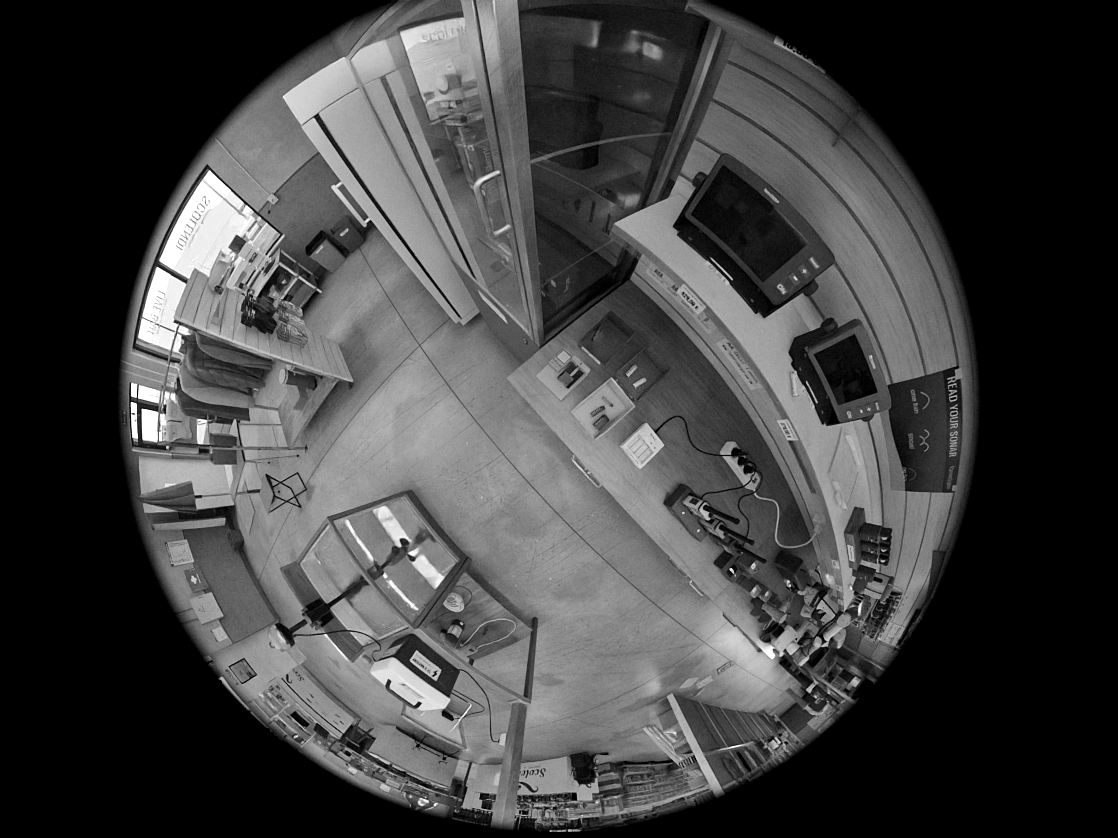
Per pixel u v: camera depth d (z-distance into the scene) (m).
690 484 0.650
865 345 0.141
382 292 1.783
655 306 0.741
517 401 1.607
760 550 0.594
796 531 0.592
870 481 0.234
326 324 1.760
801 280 0.199
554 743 0.902
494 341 1.675
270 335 0.817
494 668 1.241
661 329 0.727
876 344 0.154
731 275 0.316
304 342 1.018
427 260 0.962
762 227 0.201
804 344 0.258
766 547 0.593
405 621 0.637
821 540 0.502
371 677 1.085
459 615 1.214
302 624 0.362
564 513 1.490
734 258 0.278
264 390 1.674
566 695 1.159
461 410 1.603
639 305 0.741
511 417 1.592
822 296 0.237
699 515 0.528
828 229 0.143
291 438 1.358
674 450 0.668
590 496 1.505
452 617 1.209
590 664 1.247
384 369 1.661
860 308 0.164
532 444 1.563
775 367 0.295
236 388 0.716
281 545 1.370
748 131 0.126
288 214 0.965
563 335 0.726
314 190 1.019
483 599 1.242
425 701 0.358
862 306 0.159
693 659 1.185
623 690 1.149
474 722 1.010
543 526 1.478
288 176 0.633
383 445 1.569
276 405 1.639
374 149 0.344
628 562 1.421
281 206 0.821
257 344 0.680
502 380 1.631
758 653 1.077
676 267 0.323
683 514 0.585
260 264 0.965
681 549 0.616
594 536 1.460
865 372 0.155
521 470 1.538
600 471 0.663
